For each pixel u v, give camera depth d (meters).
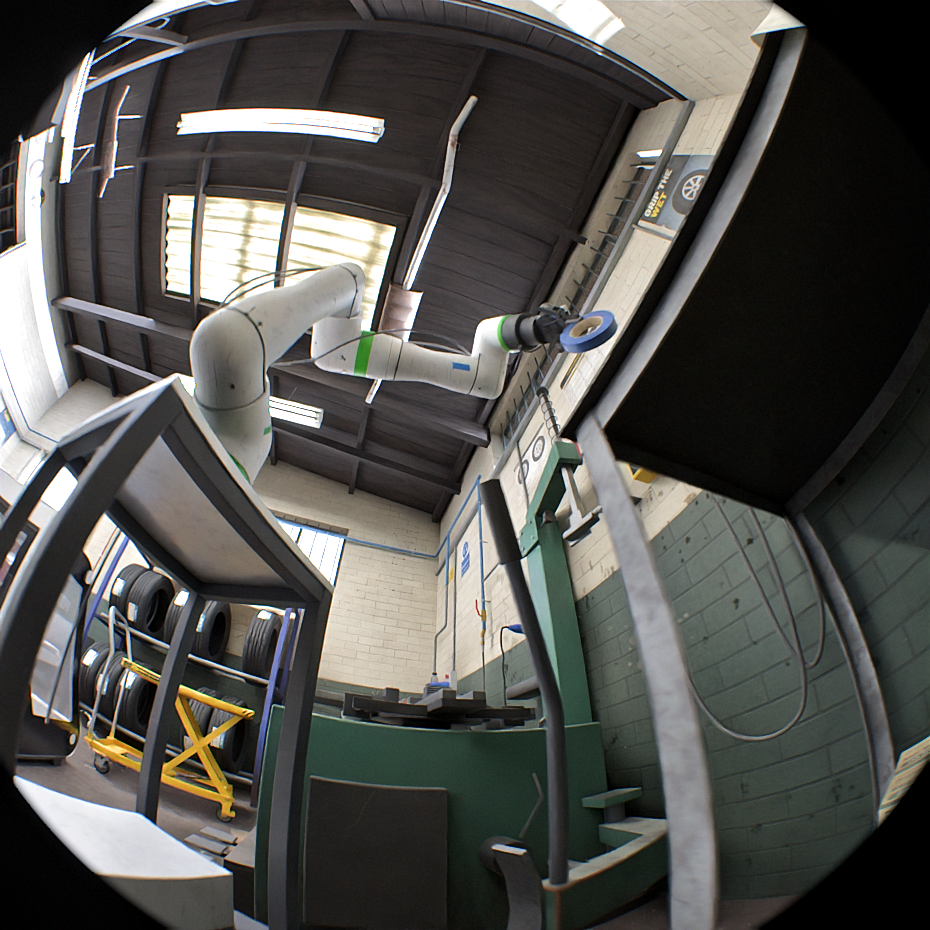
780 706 0.412
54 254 1.852
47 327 2.239
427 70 1.357
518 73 1.332
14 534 0.185
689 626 0.752
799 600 0.476
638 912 0.270
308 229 2.218
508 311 2.518
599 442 0.368
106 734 1.091
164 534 0.449
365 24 0.960
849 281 0.236
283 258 2.265
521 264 2.270
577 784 0.597
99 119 0.946
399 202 2.046
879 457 0.355
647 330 0.323
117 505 0.388
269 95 1.401
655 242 1.215
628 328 0.332
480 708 0.644
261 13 0.795
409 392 3.090
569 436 0.434
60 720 0.431
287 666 2.342
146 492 0.377
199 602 0.534
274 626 2.154
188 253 2.289
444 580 3.261
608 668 0.986
